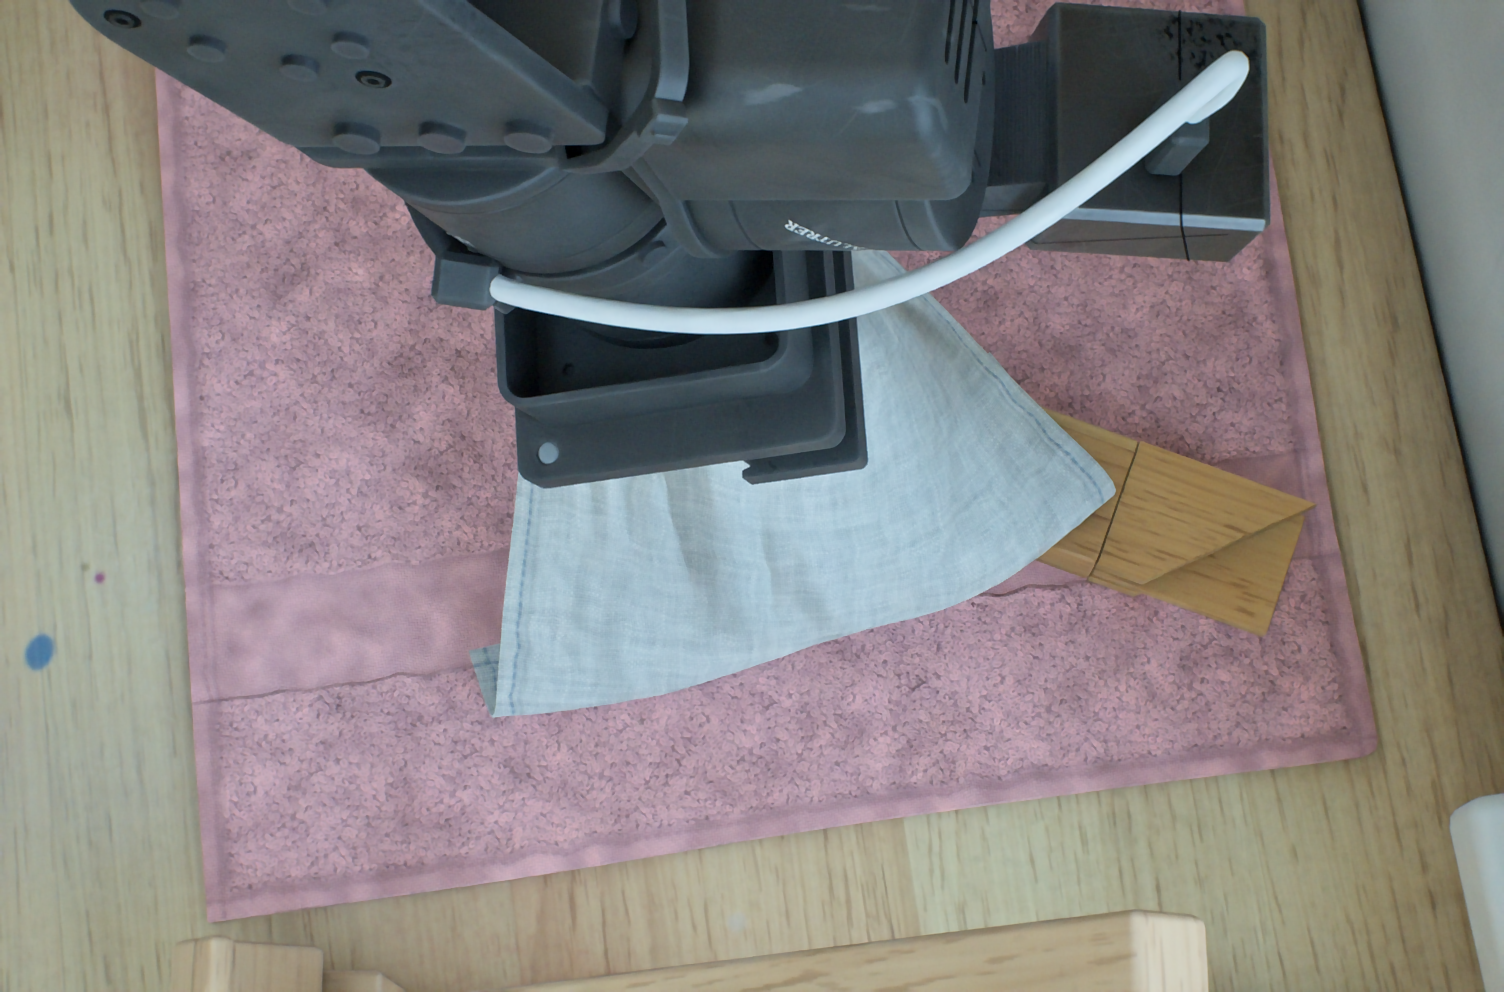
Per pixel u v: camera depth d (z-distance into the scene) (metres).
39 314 0.733
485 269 0.471
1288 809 0.697
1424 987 0.684
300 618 0.704
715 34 0.399
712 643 0.673
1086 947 0.418
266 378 0.723
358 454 0.717
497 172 0.434
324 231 0.736
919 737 0.697
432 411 0.721
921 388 0.652
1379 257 0.741
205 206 0.737
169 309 0.729
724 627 0.669
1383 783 0.699
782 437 0.514
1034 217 0.433
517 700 0.684
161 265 0.737
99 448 0.722
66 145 0.747
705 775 0.693
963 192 0.442
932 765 0.695
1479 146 0.684
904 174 0.405
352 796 0.691
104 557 0.713
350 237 0.735
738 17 0.398
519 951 0.684
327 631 0.703
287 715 0.697
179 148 0.742
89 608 0.709
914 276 0.441
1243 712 0.700
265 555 0.709
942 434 0.659
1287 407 0.724
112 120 0.749
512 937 0.685
